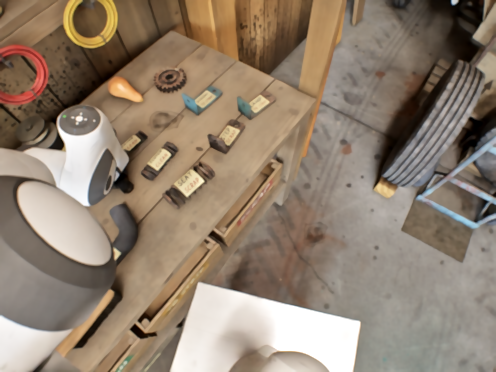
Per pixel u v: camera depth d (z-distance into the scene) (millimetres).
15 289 122
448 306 1415
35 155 474
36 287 127
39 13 522
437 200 1670
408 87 2050
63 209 157
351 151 1830
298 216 1655
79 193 484
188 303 1158
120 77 918
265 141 866
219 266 1218
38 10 515
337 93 2036
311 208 1674
